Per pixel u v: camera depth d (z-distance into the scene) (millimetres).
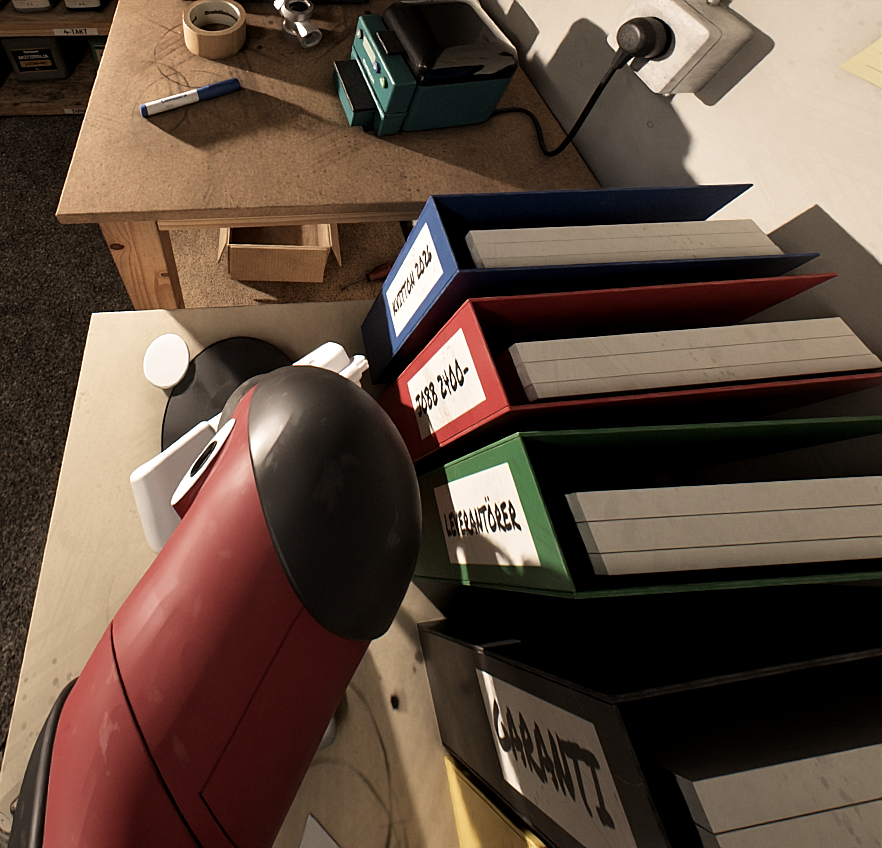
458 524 320
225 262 1092
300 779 167
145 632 180
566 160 581
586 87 598
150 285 697
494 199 365
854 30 340
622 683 200
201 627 176
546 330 360
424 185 548
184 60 694
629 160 535
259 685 167
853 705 224
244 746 159
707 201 389
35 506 955
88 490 450
